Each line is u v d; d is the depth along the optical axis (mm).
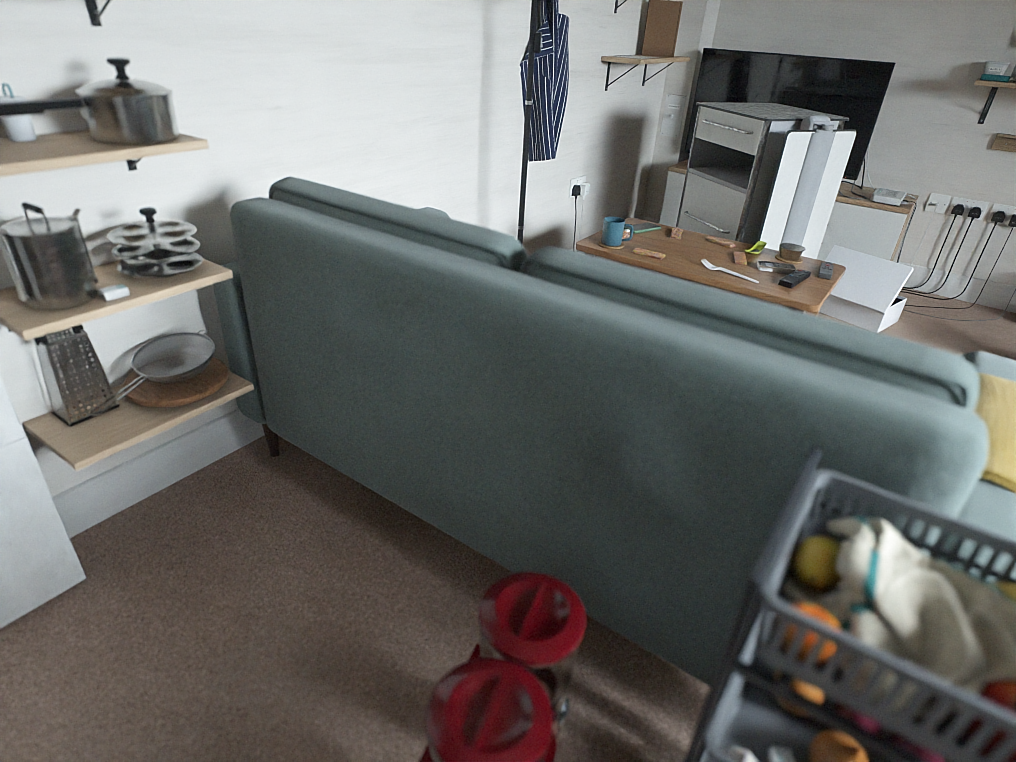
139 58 1332
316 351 1408
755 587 600
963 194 3084
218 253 1632
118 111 1149
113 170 1364
